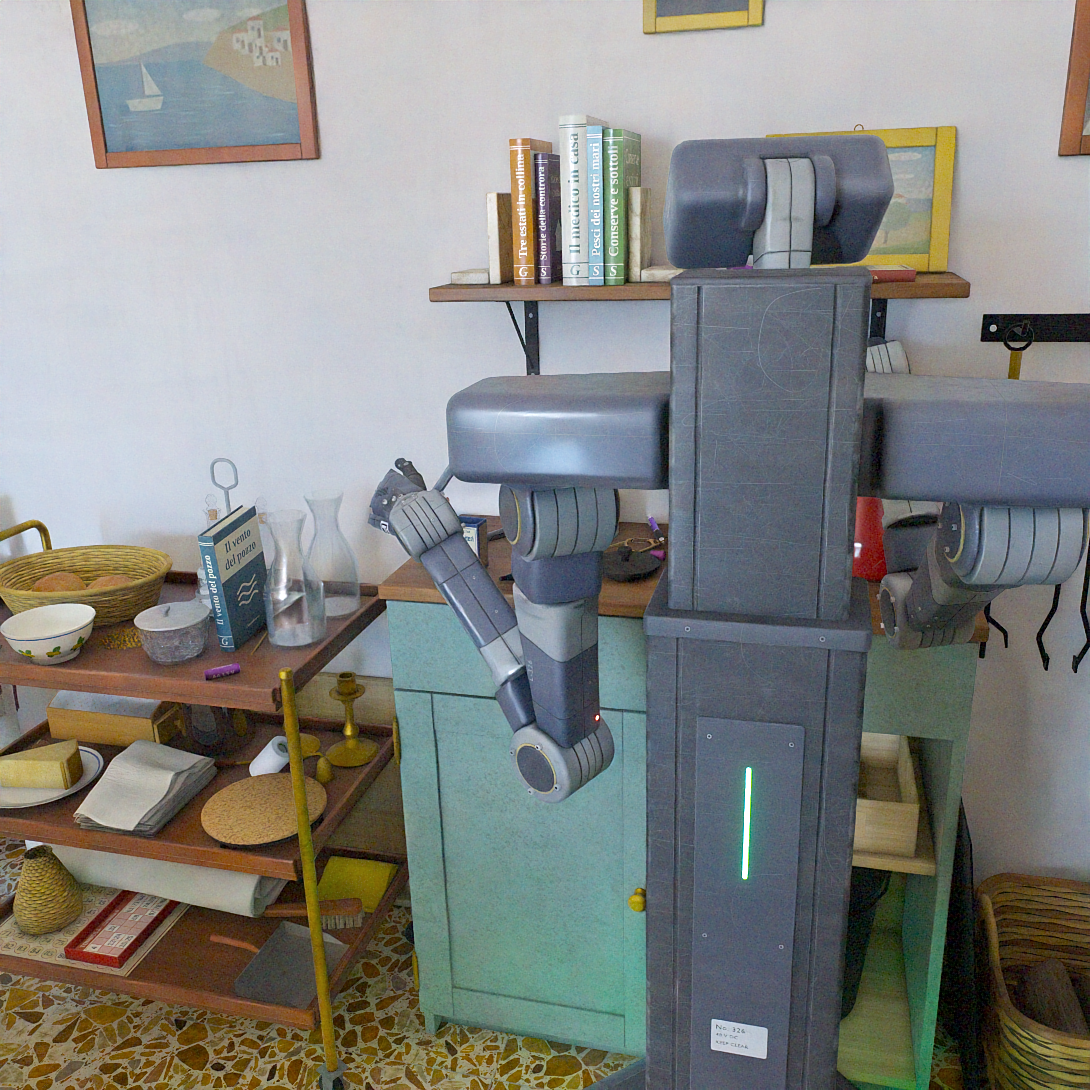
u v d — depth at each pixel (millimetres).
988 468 758
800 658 741
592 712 1118
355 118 1646
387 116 1632
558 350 1678
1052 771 1683
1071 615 1599
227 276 1788
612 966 1578
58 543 2062
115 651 1568
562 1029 1635
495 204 1487
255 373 1832
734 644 751
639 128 1541
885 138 1443
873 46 1430
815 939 810
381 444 1811
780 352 693
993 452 754
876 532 1394
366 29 1598
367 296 1733
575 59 1534
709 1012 855
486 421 849
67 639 1508
